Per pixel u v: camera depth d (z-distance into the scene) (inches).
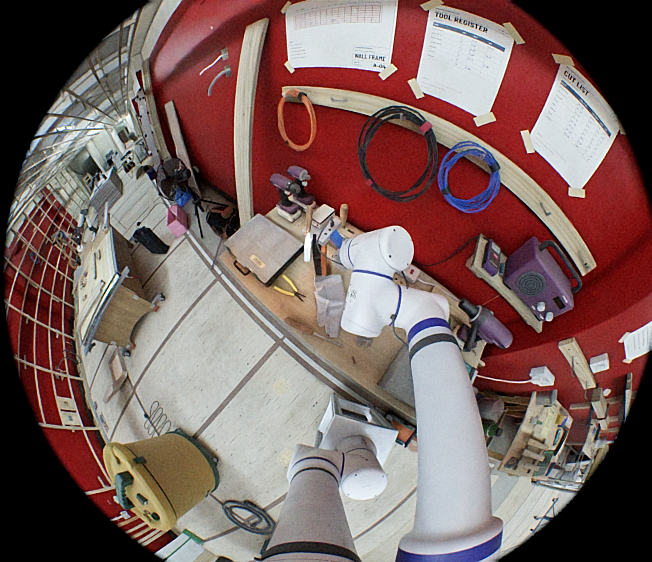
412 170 20.83
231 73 20.88
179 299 59.82
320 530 3.38
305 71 15.82
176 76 23.29
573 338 8.27
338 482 12.51
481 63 4.98
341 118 20.53
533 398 19.13
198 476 22.10
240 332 55.92
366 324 14.93
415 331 12.95
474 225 19.85
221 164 57.41
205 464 28.14
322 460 14.61
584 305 7.75
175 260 67.83
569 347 8.75
